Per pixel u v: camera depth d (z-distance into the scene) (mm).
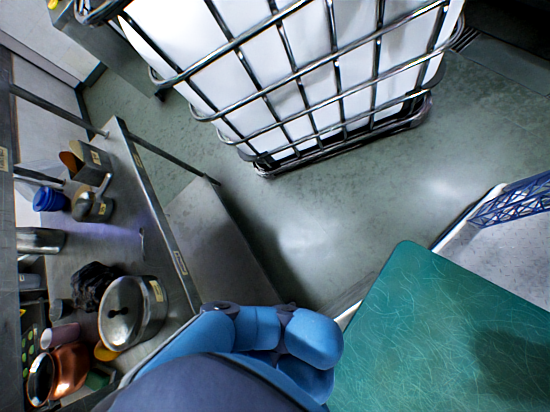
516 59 1189
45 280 2146
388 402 310
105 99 2882
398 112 1216
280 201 1543
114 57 1847
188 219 1545
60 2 1583
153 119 2361
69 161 843
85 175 846
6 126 578
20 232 823
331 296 1273
